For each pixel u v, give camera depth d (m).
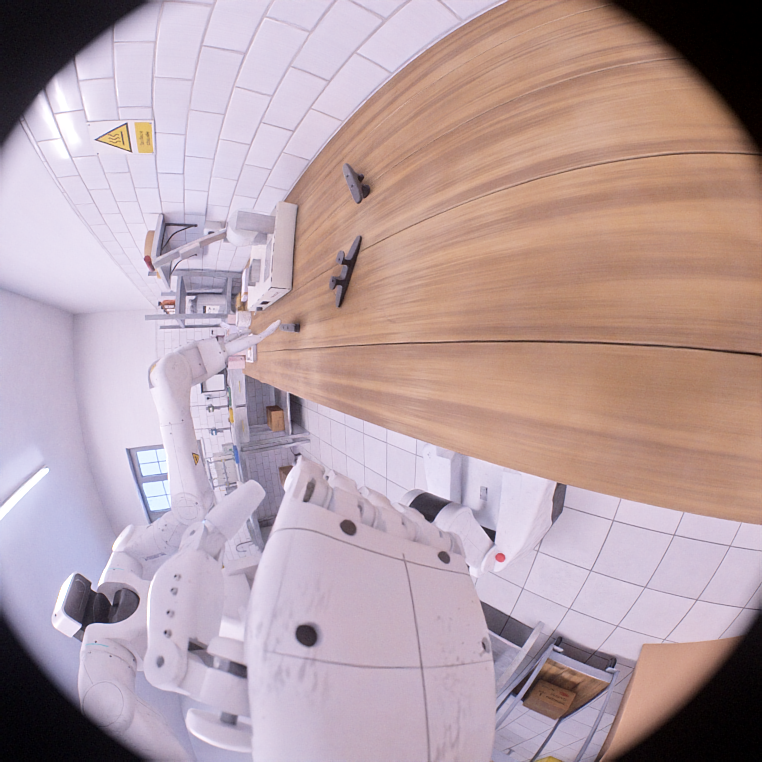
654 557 0.500
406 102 0.290
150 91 0.175
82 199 0.369
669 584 0.400
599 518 0.740
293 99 0.352
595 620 0.625
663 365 0.123
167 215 0.714
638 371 0.141
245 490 0.093
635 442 0.143
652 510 0.557
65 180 0.243
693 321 0.098
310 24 0.154
